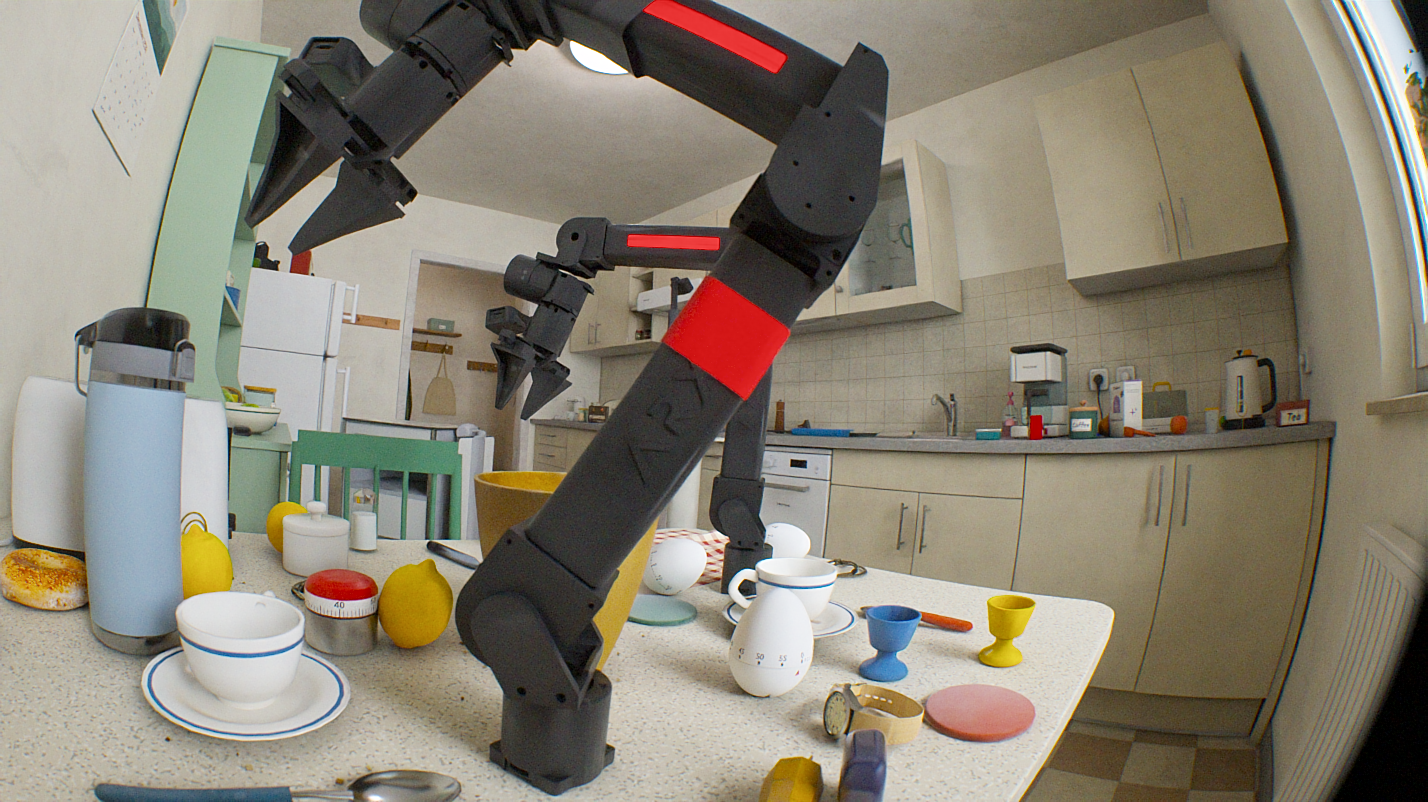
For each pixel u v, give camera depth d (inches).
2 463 18.18
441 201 165.13
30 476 15.36
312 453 45.70
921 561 62.50
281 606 12.60
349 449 47.31
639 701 13.87
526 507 14.47
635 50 12.59
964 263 82.21
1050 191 67.03
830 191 9.63
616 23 11.86
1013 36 62.42
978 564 54.83
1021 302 71.53
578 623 9.89
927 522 63.09
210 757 8.18
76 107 22.26
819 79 10.62
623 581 14.84
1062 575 44.01
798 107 10.68
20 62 14.76
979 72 74.34
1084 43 56.34
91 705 8.15
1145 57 47.36
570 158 133.62
